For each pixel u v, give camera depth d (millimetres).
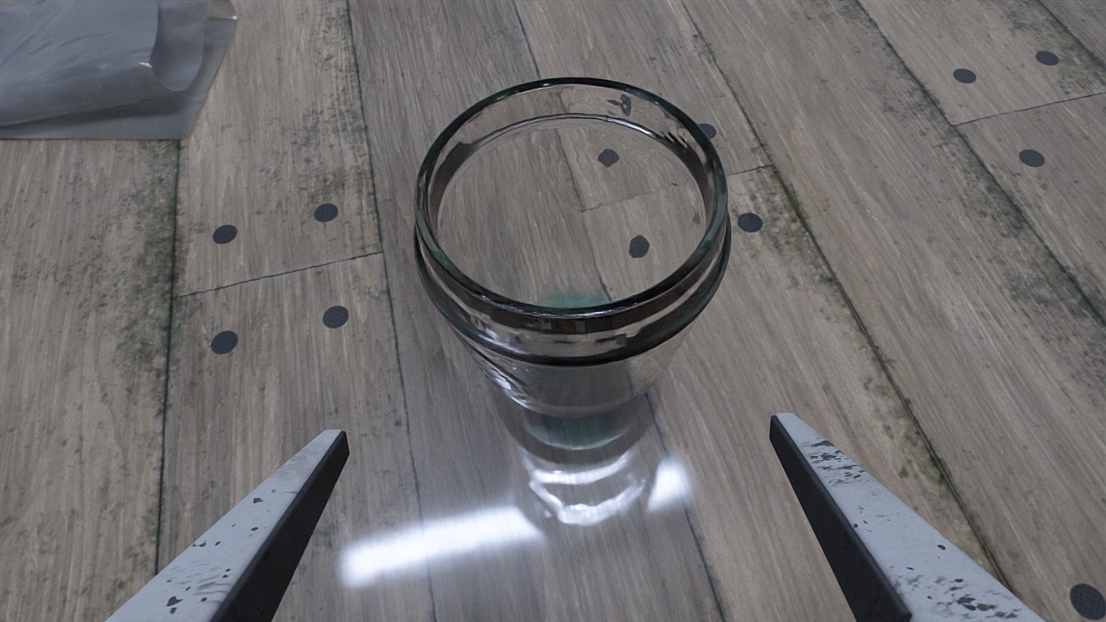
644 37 397
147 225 339
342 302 312
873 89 368
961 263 310
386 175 350
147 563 256
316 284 317
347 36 407
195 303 315
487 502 263
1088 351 285
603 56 390
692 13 406
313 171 353
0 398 294
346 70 392
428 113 372
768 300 304
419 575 250
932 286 304
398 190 345
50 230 340
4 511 268
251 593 109
